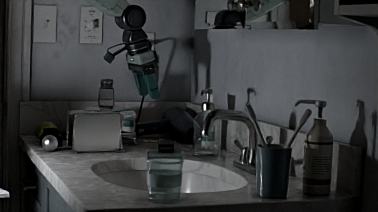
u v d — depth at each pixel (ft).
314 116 5.611
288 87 6.012
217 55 7.443
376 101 4.826
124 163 6.283
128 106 7.886
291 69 5.961
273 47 6.265
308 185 4.994
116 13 6.860
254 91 6.625
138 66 7.022
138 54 6.977
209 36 7.647
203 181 6.247
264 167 4.854
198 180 6.286
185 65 8.119
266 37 6.391
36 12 7.523
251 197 4.887
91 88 7.807
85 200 4.620
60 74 7.686
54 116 7.639
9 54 7.459
